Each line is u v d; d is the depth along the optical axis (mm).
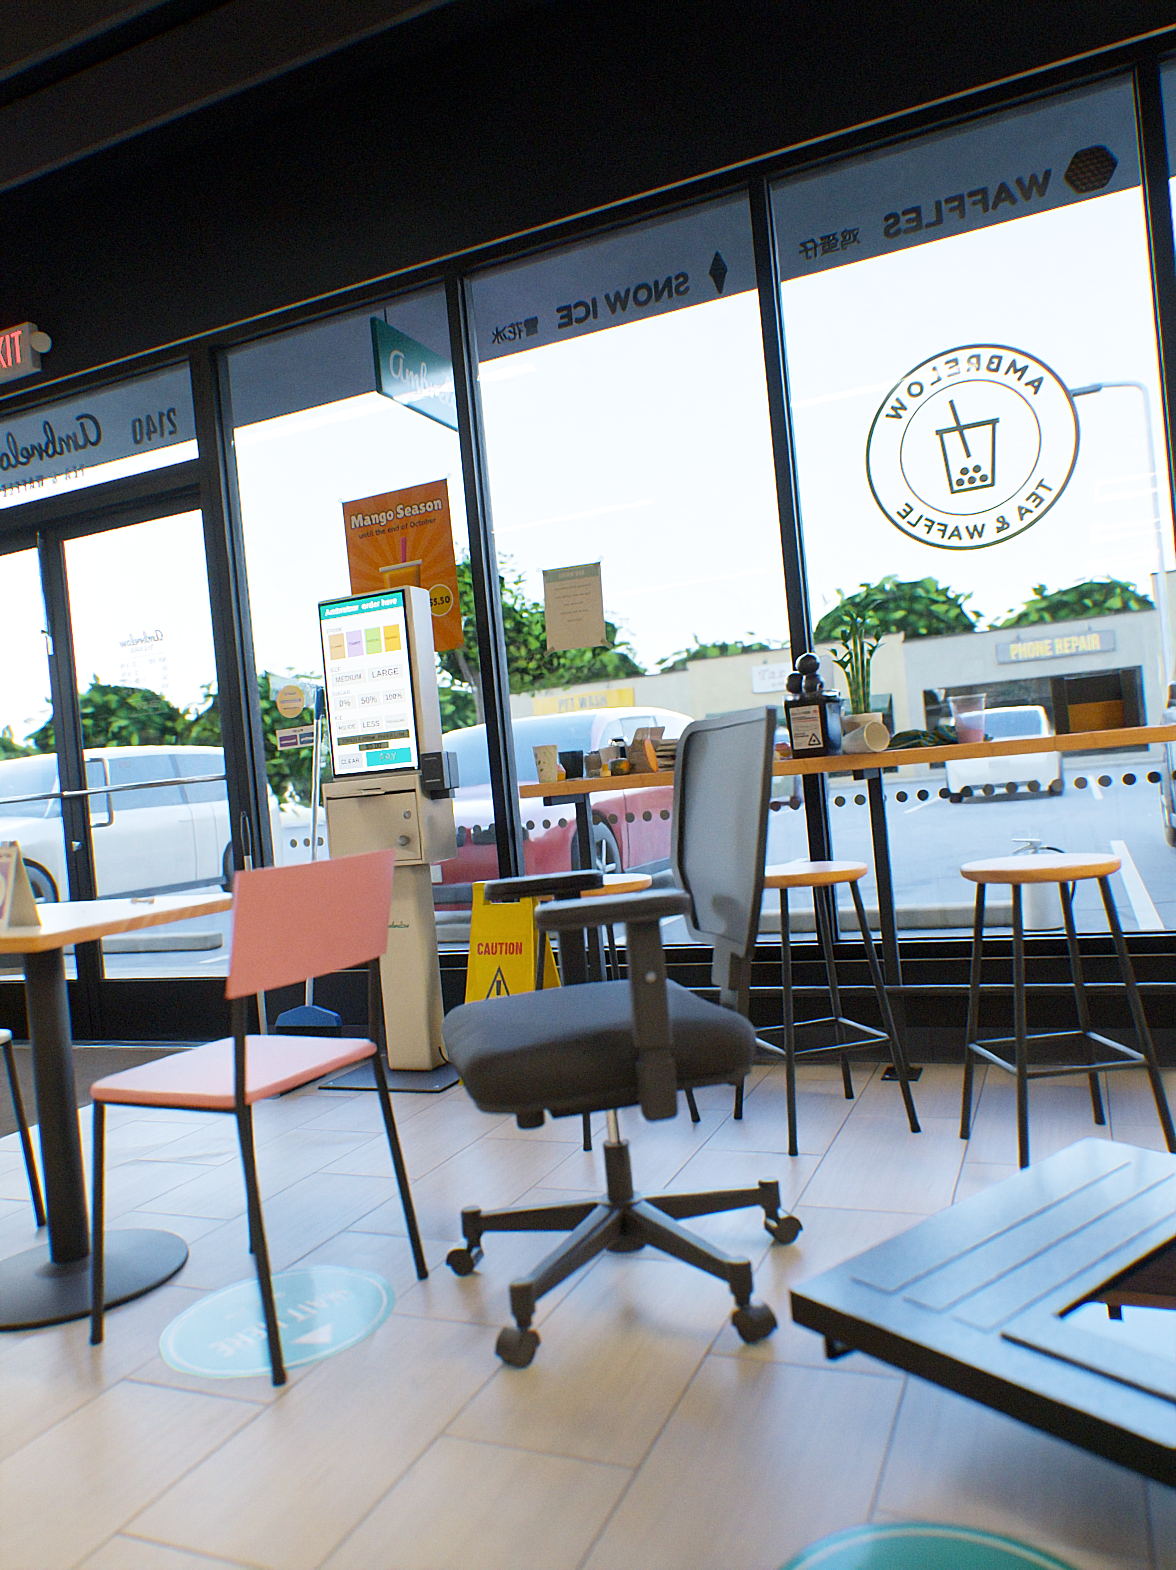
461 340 3853
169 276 4328
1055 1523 1309
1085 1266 1439
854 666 3210
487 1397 1694
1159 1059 3051
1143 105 2999
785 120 3360
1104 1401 1148
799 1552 1299
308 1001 3977
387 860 2103
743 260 4529
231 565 4311
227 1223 2516
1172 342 2994
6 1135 3426
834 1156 2586
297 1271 2218
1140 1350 1223
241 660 4318
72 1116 2277
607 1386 1694
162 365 4422
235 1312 2061
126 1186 2837
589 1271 2098
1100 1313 1325
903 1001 3192
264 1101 3545
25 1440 1693
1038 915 4739
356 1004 4111
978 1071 3154
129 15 3159
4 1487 1576
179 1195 2732
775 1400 1616
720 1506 1394
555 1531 1376
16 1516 1507
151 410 5579
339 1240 2358
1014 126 3728
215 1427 1681
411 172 3882
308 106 4041
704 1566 1292
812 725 3011
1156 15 2961
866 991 3160
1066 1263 1452
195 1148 3109
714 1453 1504
